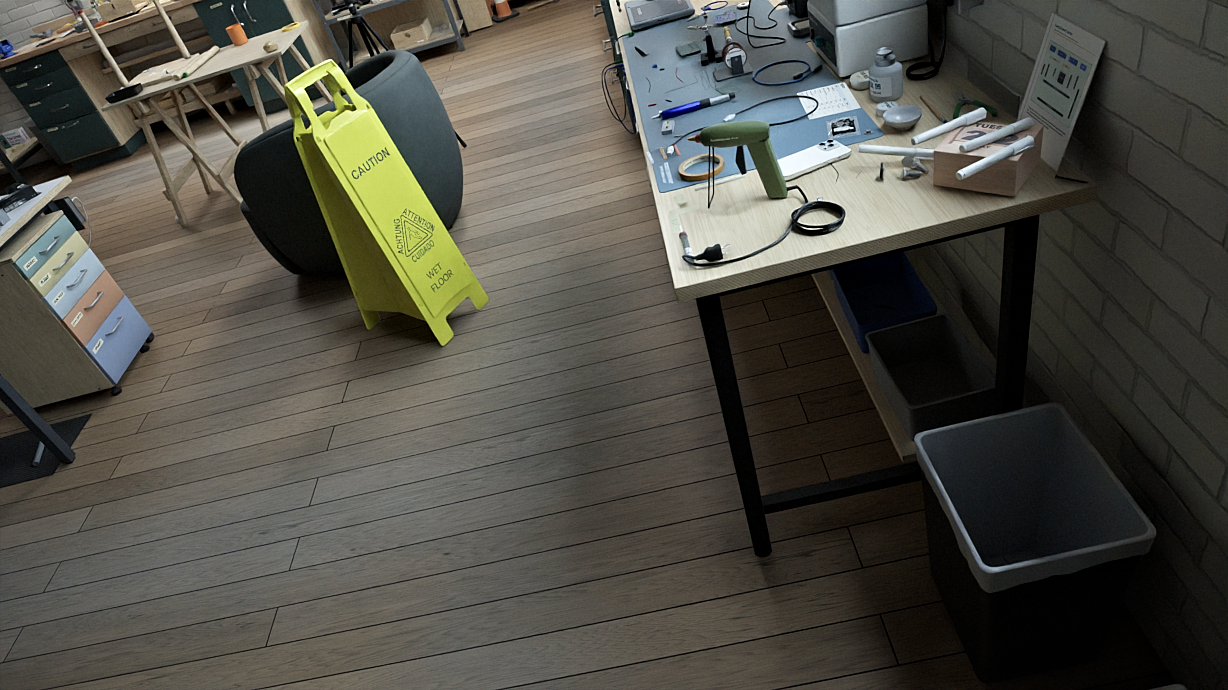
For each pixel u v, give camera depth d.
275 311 3.297
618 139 3.768
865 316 2.031
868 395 2.076
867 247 1.242
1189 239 1.046
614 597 1.792
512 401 2.434
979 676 1.432
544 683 1.669
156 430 2.820
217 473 2.529
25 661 2.092
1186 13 0.943
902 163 1.377
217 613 2.057
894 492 1.819
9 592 2.331
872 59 1.692
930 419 1.627
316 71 2.397
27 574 2.376
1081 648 1.374
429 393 2.574
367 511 2.216
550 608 1.813
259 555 2.187
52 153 6.143
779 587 1.705
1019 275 1.342
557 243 3.131
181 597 2.135
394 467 2.333
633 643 1.690
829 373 2.177
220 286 3.633
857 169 1.412
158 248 4.220
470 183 3.809
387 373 2.726
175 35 4.109
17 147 6.080
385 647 1.842
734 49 1.858
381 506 2.218
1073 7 1.184
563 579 1.867
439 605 1.898
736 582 1.742
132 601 2.170
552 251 3.092
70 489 2.671
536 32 5.594
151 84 3.988
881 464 1.891
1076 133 1.267
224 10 5.244
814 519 1.819
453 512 2.129
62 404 3.152
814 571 1.714
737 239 1.332
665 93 1.917
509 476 2.182
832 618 1.618
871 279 2.107
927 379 1.806
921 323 1.797
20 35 5.880
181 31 5.955
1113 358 1.321
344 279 3.362
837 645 1.571
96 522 2.490
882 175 1.355
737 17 2.230
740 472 1.598
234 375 2.979
